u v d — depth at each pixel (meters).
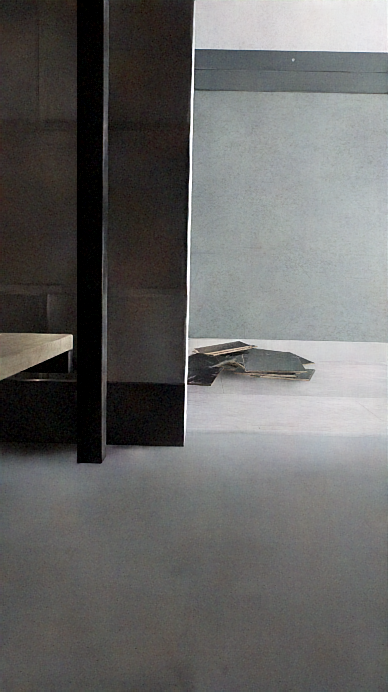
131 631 0.393
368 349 1.983
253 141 1.919
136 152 0.815
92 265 0.734
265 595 0.444
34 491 0.656
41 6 0.798
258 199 1.940
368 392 1.368
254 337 1.994
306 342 1.984
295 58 1.872
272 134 1.915
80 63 0.706
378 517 0.604
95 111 0.712
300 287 1.972
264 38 1.881
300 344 1.985
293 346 1.986
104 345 0.761
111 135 0.813
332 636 0.393
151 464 0.767
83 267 0.735
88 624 0.400
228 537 0.546
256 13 1.873
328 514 0.609
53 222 0.828
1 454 0.796
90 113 0.713
